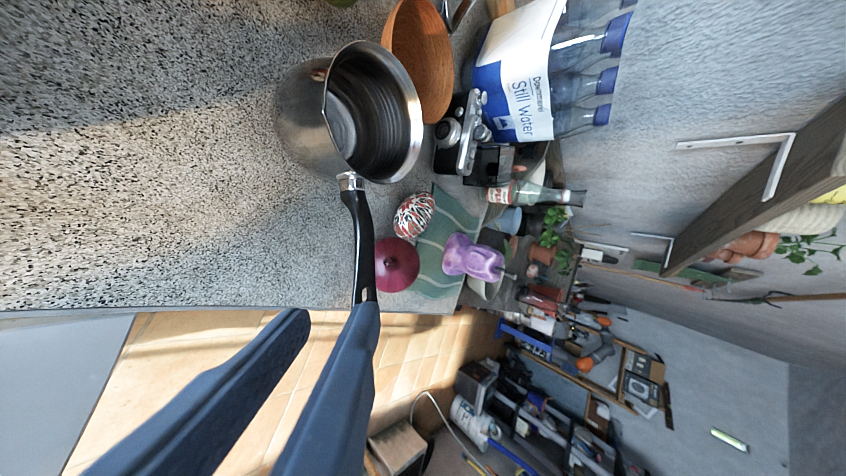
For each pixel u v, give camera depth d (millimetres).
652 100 562
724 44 452
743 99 526
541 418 3547
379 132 267
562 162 862
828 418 3055
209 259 208
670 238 1148
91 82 159
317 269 283
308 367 1340
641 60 494
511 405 3360
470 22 418
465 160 368
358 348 79
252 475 1246
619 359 4253
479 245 479
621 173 823
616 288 2926
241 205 216
